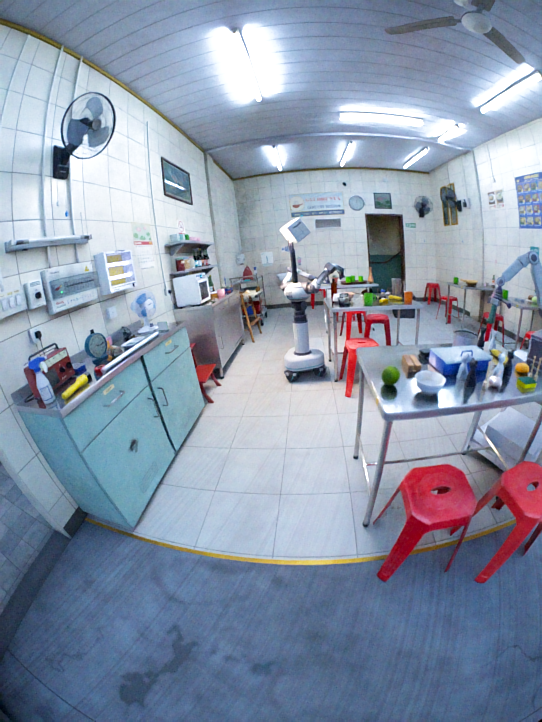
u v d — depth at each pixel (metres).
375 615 0.620
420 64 0.998
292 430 1.894
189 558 0.980
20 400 0.872
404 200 4.754
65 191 1.060
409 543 0.678
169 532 1.125
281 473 1.503
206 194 3.517
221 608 0.735
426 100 1.612
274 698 0.334
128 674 0.353
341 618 0.644
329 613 0.676
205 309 2.558
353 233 5.285
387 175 4.574
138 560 0.939
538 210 1.705
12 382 0.843
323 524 1.121
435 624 0.486
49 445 0.897
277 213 5.325
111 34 0.491
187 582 0.852
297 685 0.384
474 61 0.624
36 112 0.575
